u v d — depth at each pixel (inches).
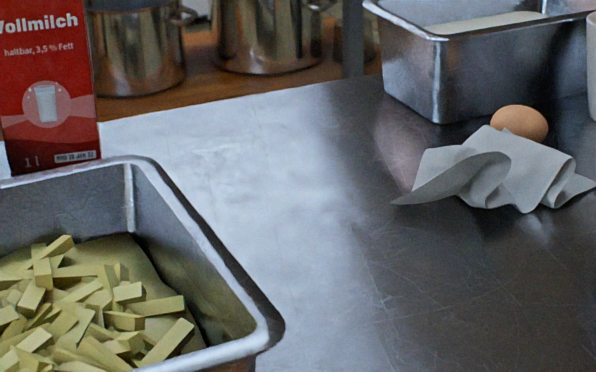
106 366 21.08
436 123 38.82
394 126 38.63
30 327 22.49
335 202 32.90
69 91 34.49
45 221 26.37
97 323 22.64
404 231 31.01
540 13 44.50
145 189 26.26
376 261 29.39
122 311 23.24
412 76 39.13
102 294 23.60
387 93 41.88
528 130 35.33
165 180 25.73
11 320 22.03
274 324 19.67
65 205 26.48
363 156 36.15
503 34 37.68
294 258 29.66
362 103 40.90
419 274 28.67
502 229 30.97
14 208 25.86
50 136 35.05
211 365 18.50
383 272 28.82
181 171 35.34
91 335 21.86
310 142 37.40
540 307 26.93
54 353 20.94
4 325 21.97
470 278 28.40
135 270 25.99
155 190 25.35
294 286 28.24
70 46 33.78
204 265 22.42
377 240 30.53
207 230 23.24
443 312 26.85
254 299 20.51
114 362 21.04
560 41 39.20
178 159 36.27
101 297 23.55
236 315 20.87
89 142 35.54
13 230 26.05
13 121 34.46
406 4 41.31
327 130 38.40
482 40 37.35
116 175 26.85
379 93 41.90
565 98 41.02
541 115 35.79
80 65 34.18
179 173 35.19
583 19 39.20
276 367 24.79
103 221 27.13
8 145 34.82
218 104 41.15
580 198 32.76
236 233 31.13
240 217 32.09
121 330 22.75
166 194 24.99
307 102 41.13
